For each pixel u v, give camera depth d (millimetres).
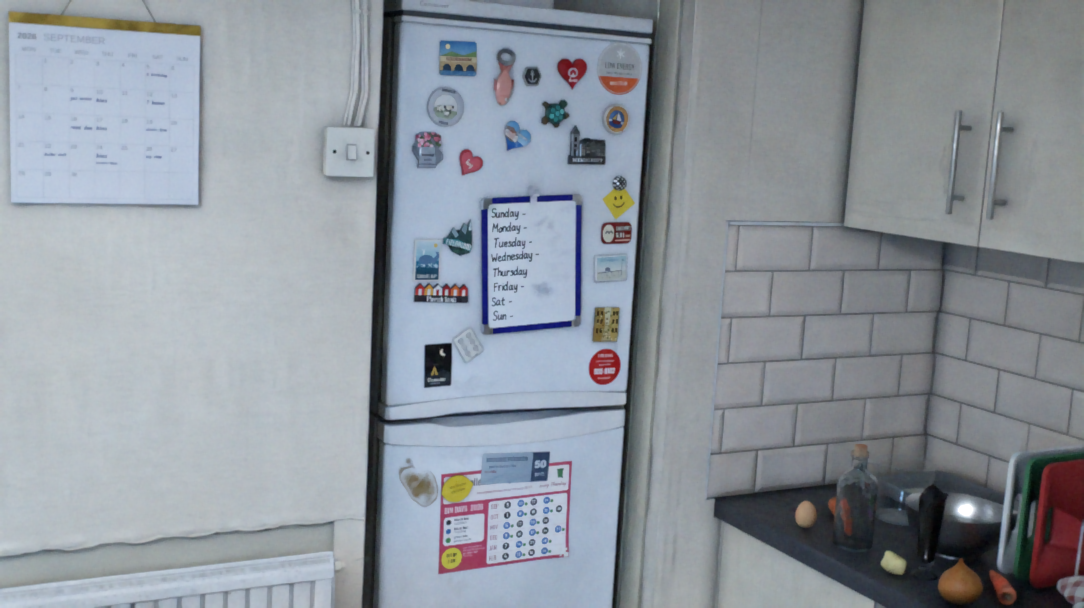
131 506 2092
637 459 2673
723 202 2558
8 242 1936
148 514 2108
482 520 2507
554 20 2402
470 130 2358
